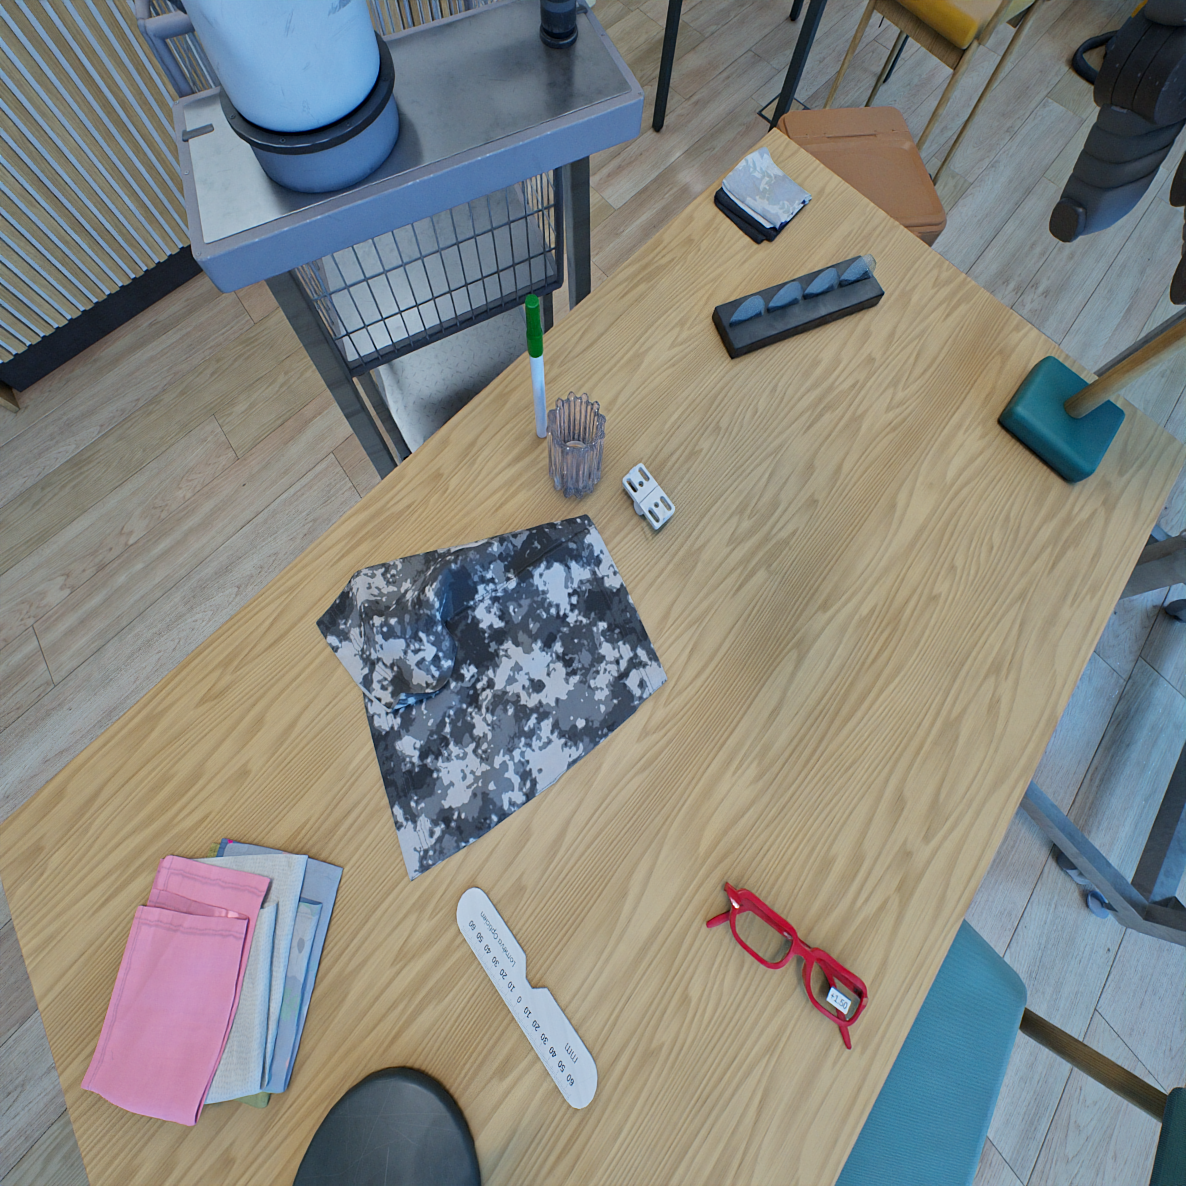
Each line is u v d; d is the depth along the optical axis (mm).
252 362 1413
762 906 307
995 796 356
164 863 334
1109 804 1052
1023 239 1614
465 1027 308
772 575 410
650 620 396
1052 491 439
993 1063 528
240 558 1214
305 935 313
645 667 381
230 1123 292
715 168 1712
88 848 338
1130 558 419
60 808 346
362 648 379
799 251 534
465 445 448
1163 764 1080
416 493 432
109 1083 287
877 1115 513
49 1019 307
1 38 988
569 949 322
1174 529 1270
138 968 311
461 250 848
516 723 360
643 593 403
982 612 401
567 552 396
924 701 377
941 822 350
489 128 419
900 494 437
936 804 353
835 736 368
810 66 1915
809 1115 296
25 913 325
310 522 1249
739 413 463
